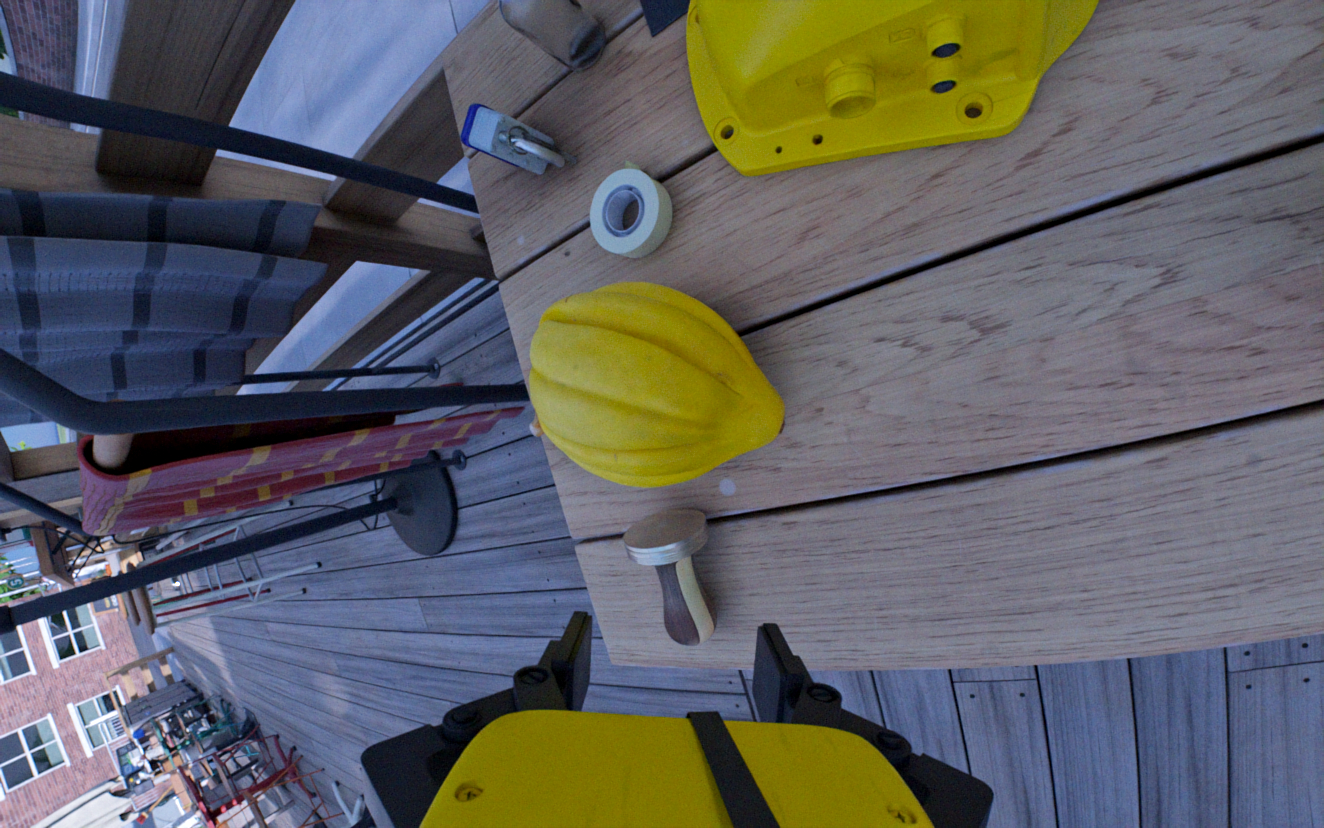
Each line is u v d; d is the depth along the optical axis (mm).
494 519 1358
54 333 393
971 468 240
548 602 1301
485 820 72
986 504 238
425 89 486
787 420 285
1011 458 229
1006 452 230
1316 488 163
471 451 1362
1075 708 708
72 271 322
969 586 248
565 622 1280
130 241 343
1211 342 179
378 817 91
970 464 240
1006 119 198
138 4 261
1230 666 585
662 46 284
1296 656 535
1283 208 156
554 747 93
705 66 264
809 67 194
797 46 183
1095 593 218
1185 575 196
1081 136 191
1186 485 192
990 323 225
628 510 356
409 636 1750
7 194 259
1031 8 143
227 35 326
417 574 1634
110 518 513
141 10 266
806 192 258
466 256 859
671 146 293
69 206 308
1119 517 208
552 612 1300
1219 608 189
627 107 303
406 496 1449
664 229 298
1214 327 178
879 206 241
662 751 93
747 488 305
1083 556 219
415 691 1816
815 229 259
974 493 241
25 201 278
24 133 328
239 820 3169
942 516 250
